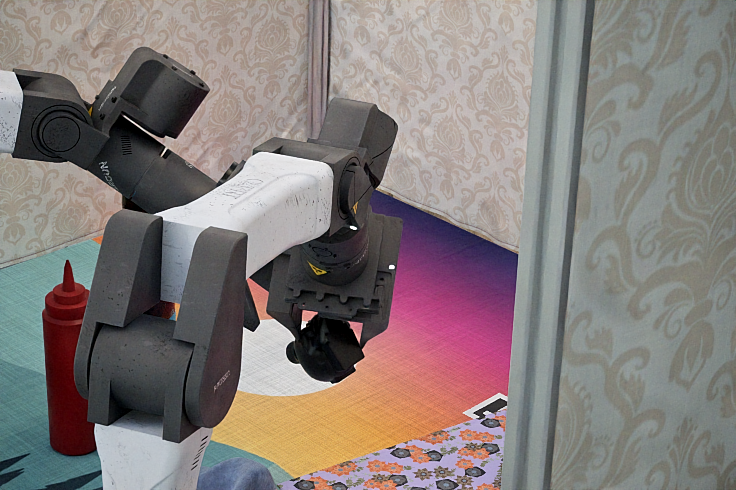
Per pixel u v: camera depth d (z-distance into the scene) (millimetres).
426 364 1907
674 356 642
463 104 2168
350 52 2300
